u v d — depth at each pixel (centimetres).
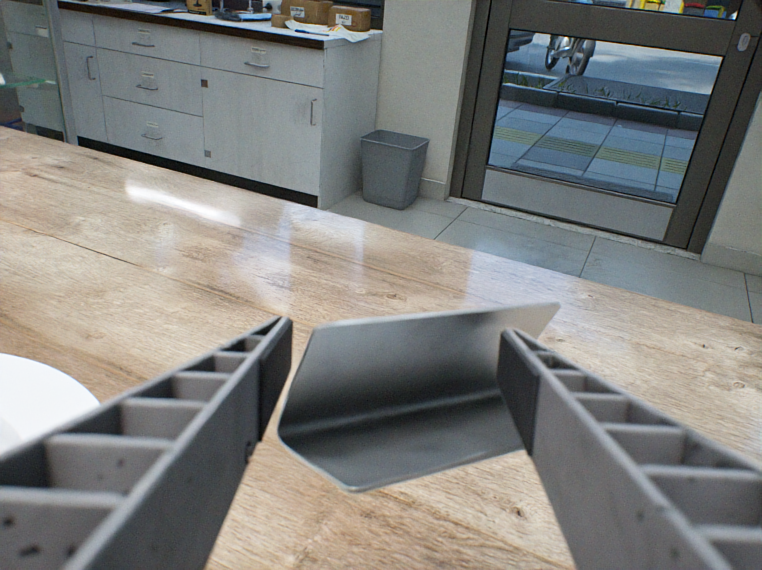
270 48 245.9
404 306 50.4
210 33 255.1
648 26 239.1
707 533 6.7
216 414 9.6
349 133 274.2
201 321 45.8
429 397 18.3
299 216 65.6
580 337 48.4
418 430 16.4
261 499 31.5
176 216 62.8
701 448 9.3
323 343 14.1
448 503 32.3
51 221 59.1
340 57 248.7
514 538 30.7
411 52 275.0
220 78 261.6
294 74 245.9
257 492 31.9
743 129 238.4
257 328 15.1
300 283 52.4
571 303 53.4
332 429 16.4
